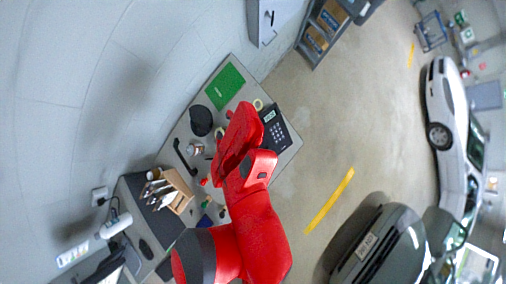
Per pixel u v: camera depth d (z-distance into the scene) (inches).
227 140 10.84
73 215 8.62
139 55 10.68
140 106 15.30
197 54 18.93
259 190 8.01
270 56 46.30
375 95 56.05
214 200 25.93
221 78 25.32
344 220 57.82
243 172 7.71
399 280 22.18
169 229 21.94
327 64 58.60
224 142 11.25
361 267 34.39
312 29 47.71
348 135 57.87
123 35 7.62
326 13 33.19
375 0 34.63
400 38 52.16
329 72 58.56
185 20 12.82
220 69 25.82
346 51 57.50
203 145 25.06
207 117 23.71
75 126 6.55
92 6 3.41
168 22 11.16
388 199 54.90
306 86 59.60
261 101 24.46
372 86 56.19
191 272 4.91
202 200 26.13
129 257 17.21
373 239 36.18
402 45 52.15
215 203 25.92
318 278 58.63
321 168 59.10
